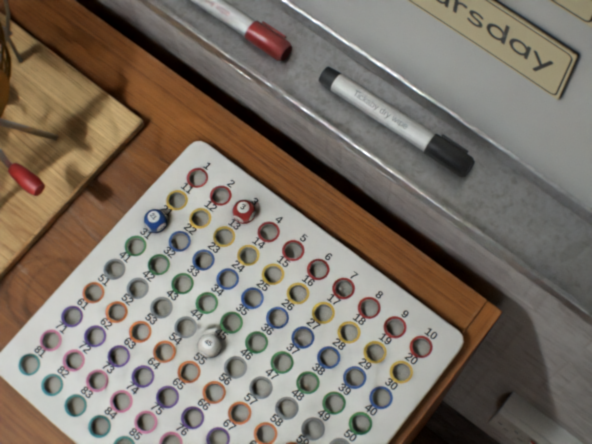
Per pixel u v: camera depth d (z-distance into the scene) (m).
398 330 0.902
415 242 1.032
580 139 0.623
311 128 0.973
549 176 0.691
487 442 1.503
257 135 0.982
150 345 0.892
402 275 0.928
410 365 0.883
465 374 1.312
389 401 0.871
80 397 0.875
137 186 0.963
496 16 0.572
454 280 0.926
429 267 0.931
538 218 0.702
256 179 0.965
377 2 0.661
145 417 0.875
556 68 0.572
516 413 1.213
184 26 0.750
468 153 0.721
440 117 0.728
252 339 0.900
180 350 0.890
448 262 1.013
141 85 1.004
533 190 0.710
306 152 1.039
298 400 0.873
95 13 1.148
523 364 1.110
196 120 0.989
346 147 0.724
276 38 0.738
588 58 0.547
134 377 0.884
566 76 0.571
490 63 0.625
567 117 0.613
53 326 0.899
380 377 0.879
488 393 1.310
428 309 0.901
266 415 0.868
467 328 0.909
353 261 0.919
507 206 0.706
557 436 1.201
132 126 0.972
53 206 0.942
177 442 0.867
